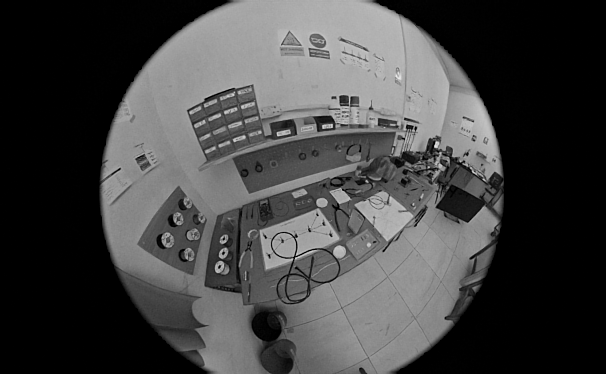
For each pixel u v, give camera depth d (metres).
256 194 0.828
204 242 0.534
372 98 0.628
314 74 0.450
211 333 0.177
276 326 0.560
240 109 0.340
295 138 0.443
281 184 0.857
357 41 0.301
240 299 0.570
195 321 0.133
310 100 0.553
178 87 0.218
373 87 0.566
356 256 0.431
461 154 1.228
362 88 0.562
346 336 0.427
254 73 0.362
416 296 0.474
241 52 0.256
